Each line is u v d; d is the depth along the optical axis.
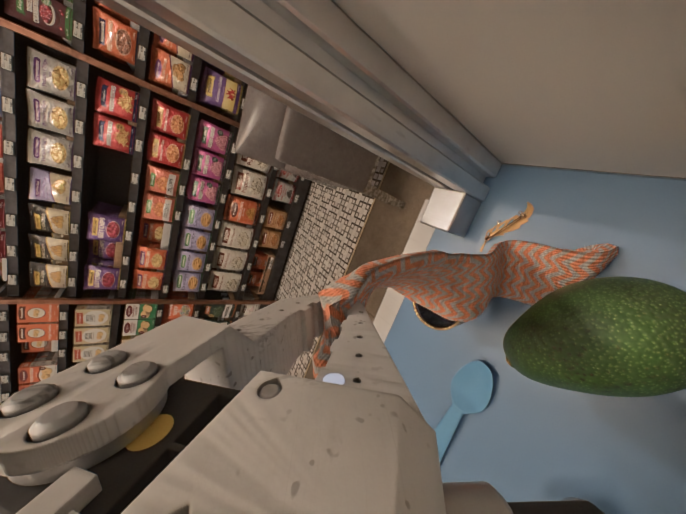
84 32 1.131
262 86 0.134
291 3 0.104
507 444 0.213
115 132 1.324
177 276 1.845
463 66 0.125
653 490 0.152
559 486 0.185
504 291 0.218
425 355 0.281
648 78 0.096
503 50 0.107
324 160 0.930
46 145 1.226
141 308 1.772
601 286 0.144
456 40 0.110
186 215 1.700
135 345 0.052
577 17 0.083
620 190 0.177
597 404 0.174
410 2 0.099
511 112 0.151
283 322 0.084
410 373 0.294
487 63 0.117
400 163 0.205
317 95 0.124
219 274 1.992
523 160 0.216
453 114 0.178
